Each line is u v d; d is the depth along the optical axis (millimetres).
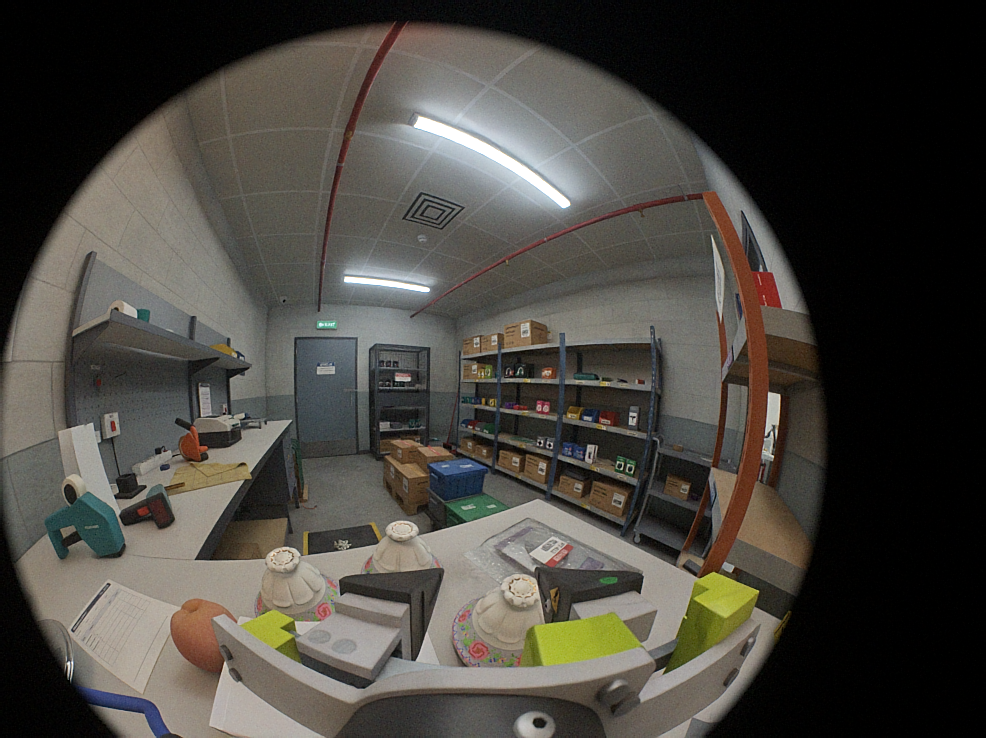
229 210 842
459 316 4266
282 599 174
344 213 1288
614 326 1670
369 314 3763
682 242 526
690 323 876
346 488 2730
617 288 1494
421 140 583
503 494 2571
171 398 833
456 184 970
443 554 350
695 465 1022
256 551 1074
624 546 292
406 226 1539
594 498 1819
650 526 1273
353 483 2890
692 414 1040
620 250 1131
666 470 1318
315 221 1328
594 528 370
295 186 855
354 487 2769
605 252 1271
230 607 192
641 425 1572
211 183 491
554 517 435
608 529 1614
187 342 669
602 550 300
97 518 134
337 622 53
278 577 185
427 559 260
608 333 1759
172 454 801
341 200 1119
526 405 3054
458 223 1454
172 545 259
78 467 138
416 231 1617
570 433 2420
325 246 1588
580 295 1947
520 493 2572
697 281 639
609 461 1813
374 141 579
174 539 277
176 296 711
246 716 54
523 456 2808
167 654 84
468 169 804
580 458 1977
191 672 83
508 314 3100
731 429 656
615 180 441
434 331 4295
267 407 3430
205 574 230
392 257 2111
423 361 4339
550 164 572
